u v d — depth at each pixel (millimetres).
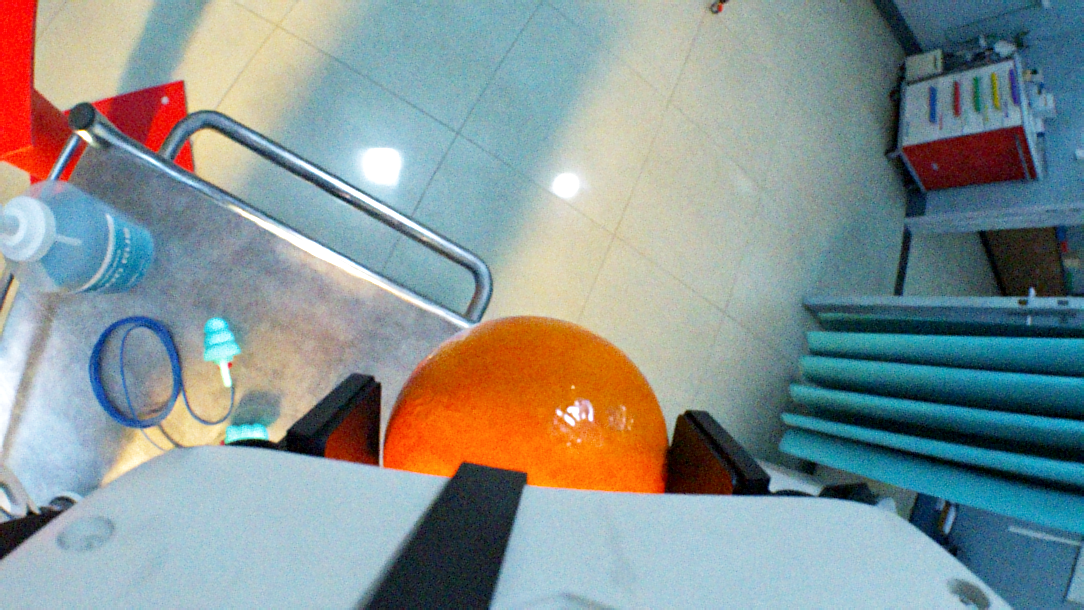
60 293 274
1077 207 1762
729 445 97
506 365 102
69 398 276
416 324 428
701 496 52
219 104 1004
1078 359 840
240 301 353
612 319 1583
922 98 2449
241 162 1041
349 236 1184
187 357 330
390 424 110
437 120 1293
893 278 2672
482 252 1364
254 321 359
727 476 87
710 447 99
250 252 356
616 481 96
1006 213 2158
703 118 1796
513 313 1413
